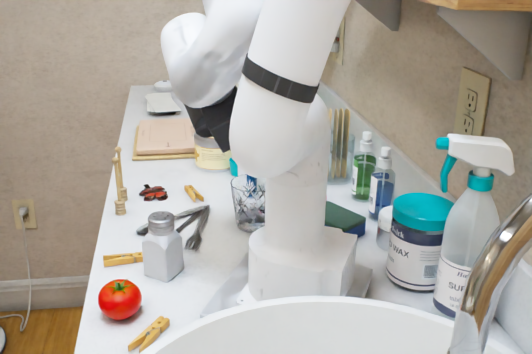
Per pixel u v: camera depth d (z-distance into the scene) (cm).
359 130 131.0
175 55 70.0
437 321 53.8
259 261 74.4
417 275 82.0
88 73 199.4
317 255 74.5
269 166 60.7
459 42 86.7
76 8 190.5
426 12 97.3
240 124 59.6
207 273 87.8
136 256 90.2
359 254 93.6
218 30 63.9
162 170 126.9
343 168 122.5
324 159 71.1
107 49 197.3
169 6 195.2
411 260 81.5
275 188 71.7
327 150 71.2
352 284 82.1
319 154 70.3
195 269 88.9
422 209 81.6
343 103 142.6
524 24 68.2
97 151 210.6
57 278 227.2
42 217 216.9
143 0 193.0
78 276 228.5
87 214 219.4
